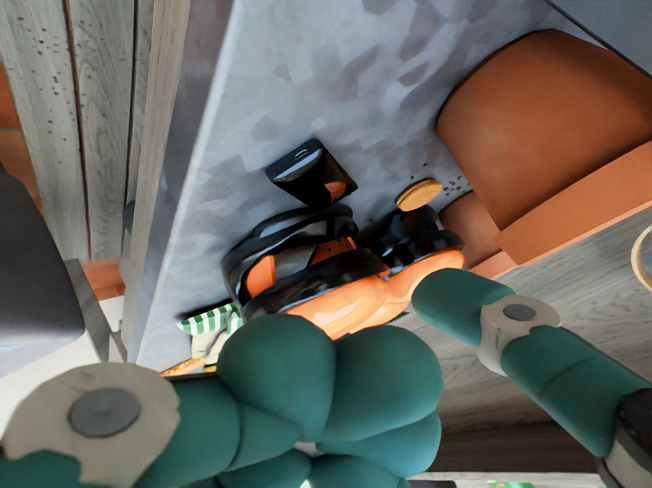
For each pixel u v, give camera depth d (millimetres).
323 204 243
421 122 226
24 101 683
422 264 342
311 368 56
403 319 904
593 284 578
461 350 803
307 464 66
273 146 177
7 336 504
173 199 191
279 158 189
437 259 344
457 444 807
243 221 235
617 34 144
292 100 154
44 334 554
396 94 186
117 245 1255
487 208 221
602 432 59
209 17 119
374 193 300
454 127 213
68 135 785
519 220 183
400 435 66
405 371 58
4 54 607
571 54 178
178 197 185
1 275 539
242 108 145
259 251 248
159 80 230
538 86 176
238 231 245
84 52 654
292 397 55
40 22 590
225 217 219
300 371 55
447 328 92
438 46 167
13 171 1042
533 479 570
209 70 128
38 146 777
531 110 176
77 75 685
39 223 694
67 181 897
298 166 187
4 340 505
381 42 148
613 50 147
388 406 57
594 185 154
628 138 154
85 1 591
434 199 404
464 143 210
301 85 148
